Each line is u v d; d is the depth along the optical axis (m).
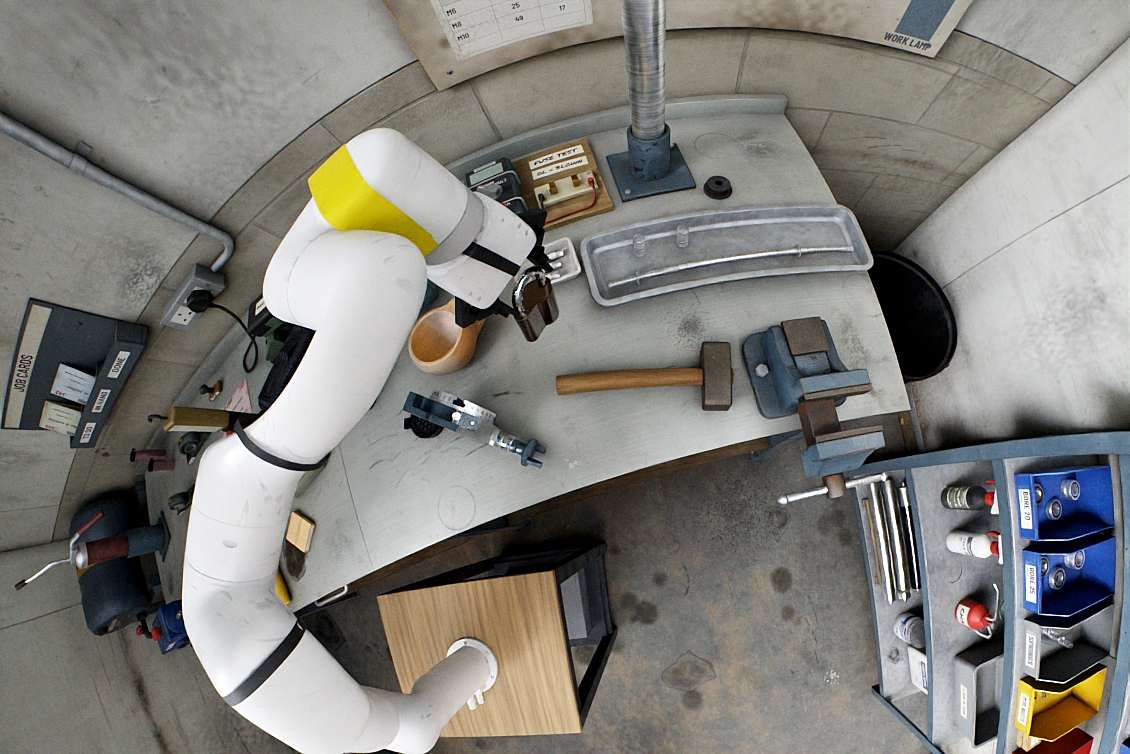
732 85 0.308
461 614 0.784
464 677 0.699
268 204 0.197
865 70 0.223
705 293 0.509
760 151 0.416
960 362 0.983
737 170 0.433
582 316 0.515
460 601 0.777
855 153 0.499
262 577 0.199
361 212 0.116
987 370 0.885
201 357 0.382
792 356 0.474
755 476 1.442
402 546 0.603
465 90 0.204
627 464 0.583
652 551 1.511
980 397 0.967
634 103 0.258
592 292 0.479
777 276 0.500
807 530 1.501
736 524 1.490
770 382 0.538
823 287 0.504
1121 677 0.433
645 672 1.643
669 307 0.515
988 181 0.446
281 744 1.305
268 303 0.127
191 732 0.825
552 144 0.395
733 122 0.390
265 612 0.183
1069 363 0.583
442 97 0.199
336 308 0.128
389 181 0.109
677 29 0.168
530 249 0.295
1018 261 0.552
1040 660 0.741
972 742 1.070
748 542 1.510
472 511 0.593
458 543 1.255
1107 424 0.547
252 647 0.169
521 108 0.290
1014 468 0.624
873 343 0.531
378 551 0.603
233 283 0.291
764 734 1.741
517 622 0.793
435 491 0.581
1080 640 0.729
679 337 0.530
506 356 0.527
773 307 0.516
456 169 0.372
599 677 1.136
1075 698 0.760
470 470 0.575
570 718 0.855
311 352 0.132
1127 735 0.446
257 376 0.477
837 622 1.607
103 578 0.371
